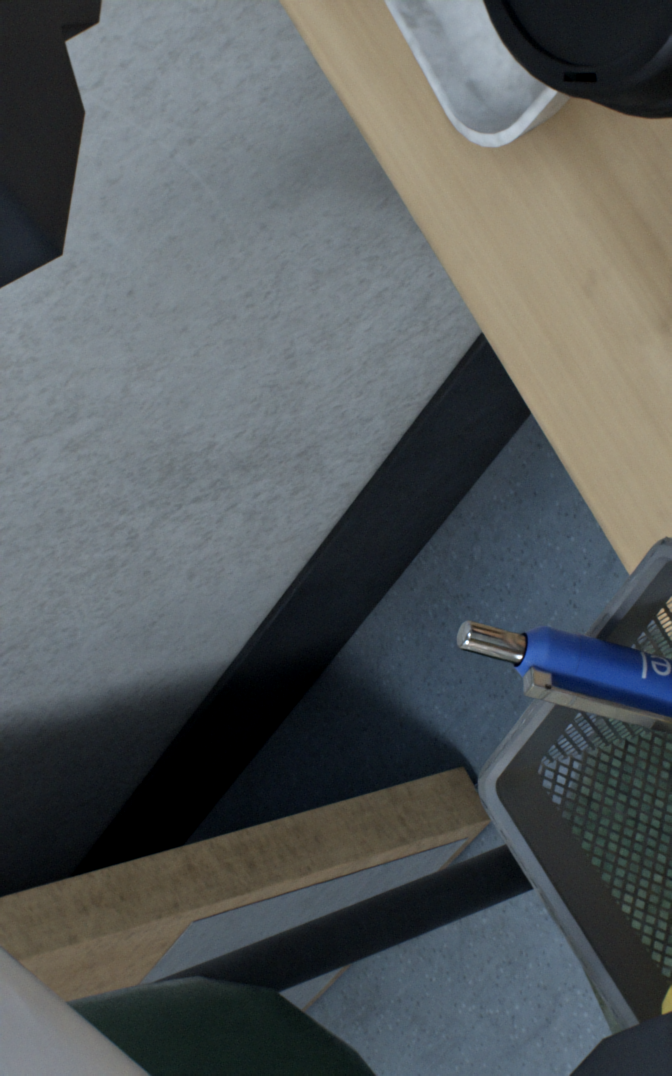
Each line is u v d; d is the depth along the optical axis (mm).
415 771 1930
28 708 1808
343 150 1375
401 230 1479
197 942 1769
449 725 1890
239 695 1954
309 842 1776
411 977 1977
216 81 1263
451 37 614
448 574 1863
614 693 465
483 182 625
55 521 1585
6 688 1762
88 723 1882
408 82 640
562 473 1753
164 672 1868
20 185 68
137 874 1704
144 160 1293
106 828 2084
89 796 2008
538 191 611
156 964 1770
